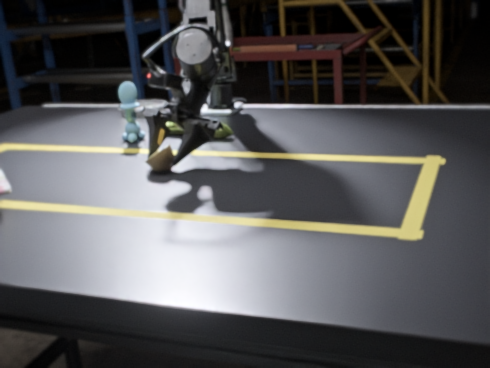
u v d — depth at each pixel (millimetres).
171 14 6414
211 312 692
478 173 1026
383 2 5295
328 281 730
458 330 619
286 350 686
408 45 5672
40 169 1236
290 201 974
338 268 758
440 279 715
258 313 677
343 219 894
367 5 5715
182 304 707
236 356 712
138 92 3513
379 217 891
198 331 706
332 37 3483
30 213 1013
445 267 740
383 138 1253
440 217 875
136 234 901
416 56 5373
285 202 972
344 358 664
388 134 1277
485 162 1073
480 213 877
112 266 810
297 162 1152
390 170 1072
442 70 6820
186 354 735
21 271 817
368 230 852
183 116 1170
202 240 864
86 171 1200
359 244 815
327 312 668
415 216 883
